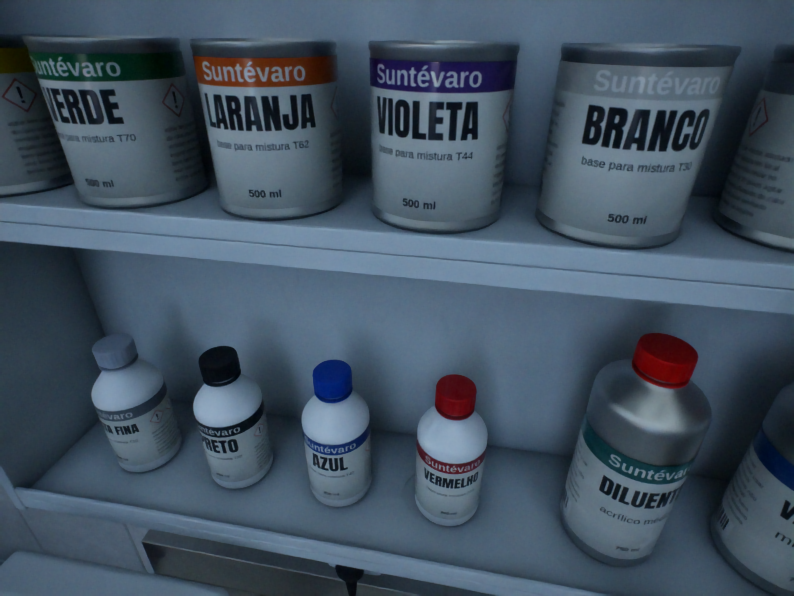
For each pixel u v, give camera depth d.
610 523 0.364
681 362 0.308
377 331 0.453
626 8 0.294
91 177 0.292
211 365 0.394
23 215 0.276
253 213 0.284
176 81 0.296
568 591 0.360
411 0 0.313
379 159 0.269
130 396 0.422
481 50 0.225
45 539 0.802
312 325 0.464
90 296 0.498
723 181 0.333
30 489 0.434
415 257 0.244
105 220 0.267
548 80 0.322
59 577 0.377
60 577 0.377
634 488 0.339
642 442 0.319
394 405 0.496
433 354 0.454
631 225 0.247
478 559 0.392
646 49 0.209
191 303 0.478
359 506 0.434
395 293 0.428
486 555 0.395
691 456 0.325
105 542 0.771
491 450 0.494
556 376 0.441
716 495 0.449
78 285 0.482
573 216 0.259
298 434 0.510
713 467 0.460
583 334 0.414
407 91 0.237
